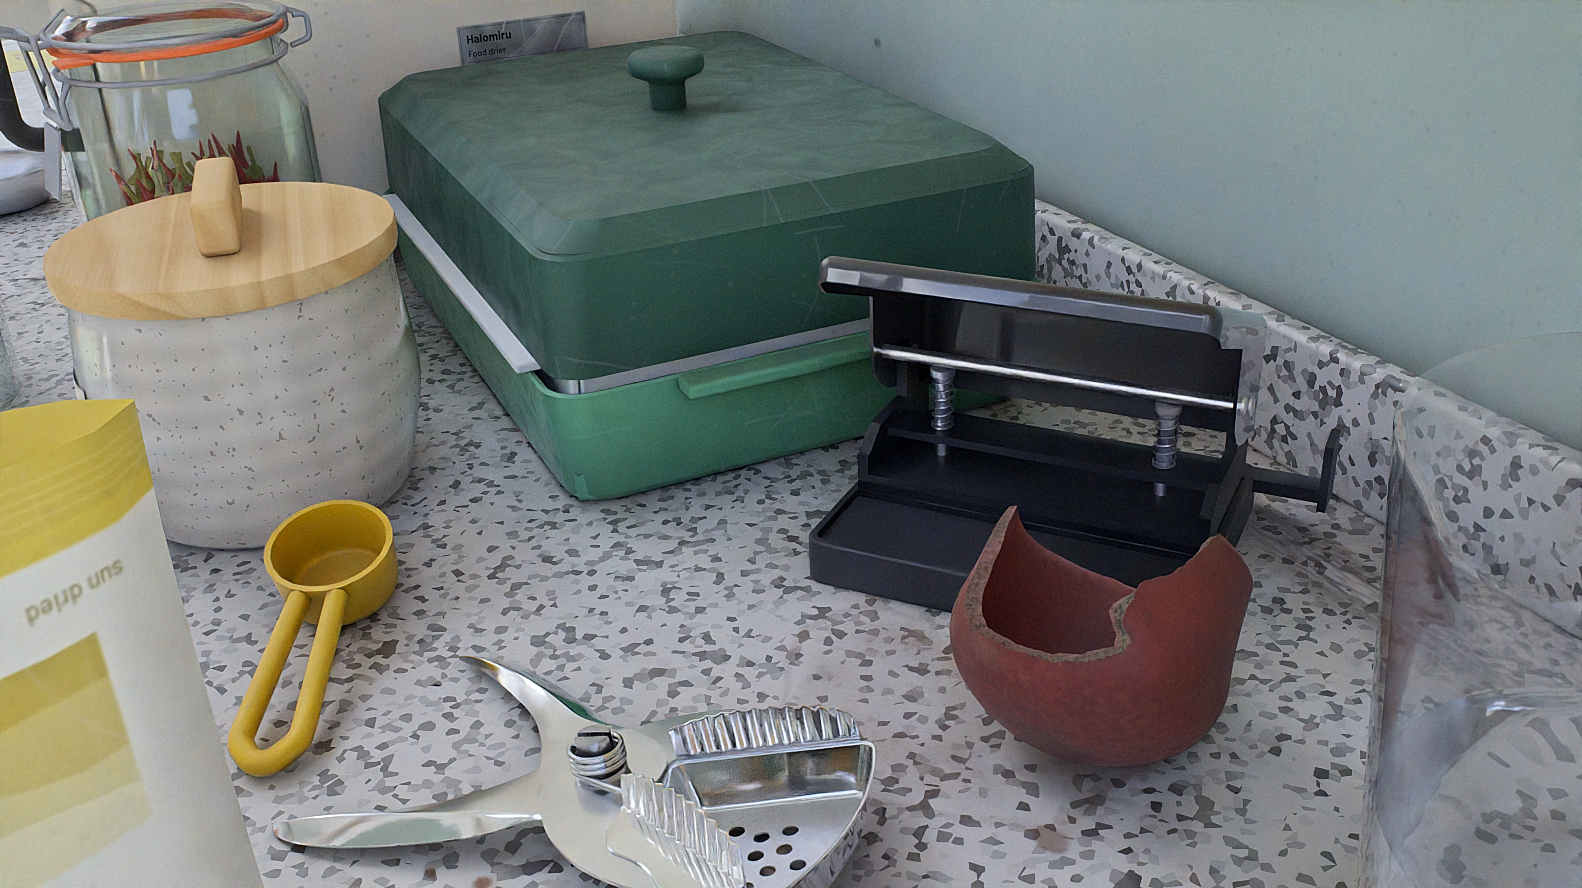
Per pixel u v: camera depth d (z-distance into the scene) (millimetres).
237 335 504
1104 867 387
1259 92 563
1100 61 646
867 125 626
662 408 555
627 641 487
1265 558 517
